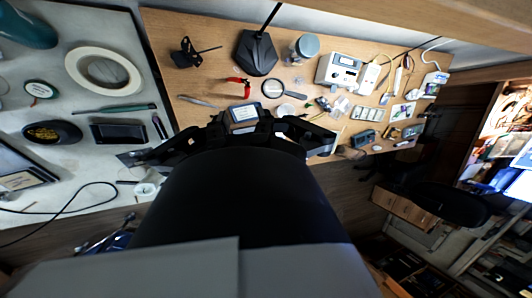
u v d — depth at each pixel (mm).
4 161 312
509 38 92
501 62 840
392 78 564
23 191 352
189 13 331
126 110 343
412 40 511
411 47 573
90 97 323
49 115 314
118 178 408
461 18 69
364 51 477
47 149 335
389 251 2918
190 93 366
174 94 356
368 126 630
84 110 329
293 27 403
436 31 80
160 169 104
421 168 1539
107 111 332
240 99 411
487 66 922
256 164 50
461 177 1324
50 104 308
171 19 302
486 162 1413
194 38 326
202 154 58
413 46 564
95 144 360
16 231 977
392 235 2958
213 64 357
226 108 409
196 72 353
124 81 331
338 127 575
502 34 86
